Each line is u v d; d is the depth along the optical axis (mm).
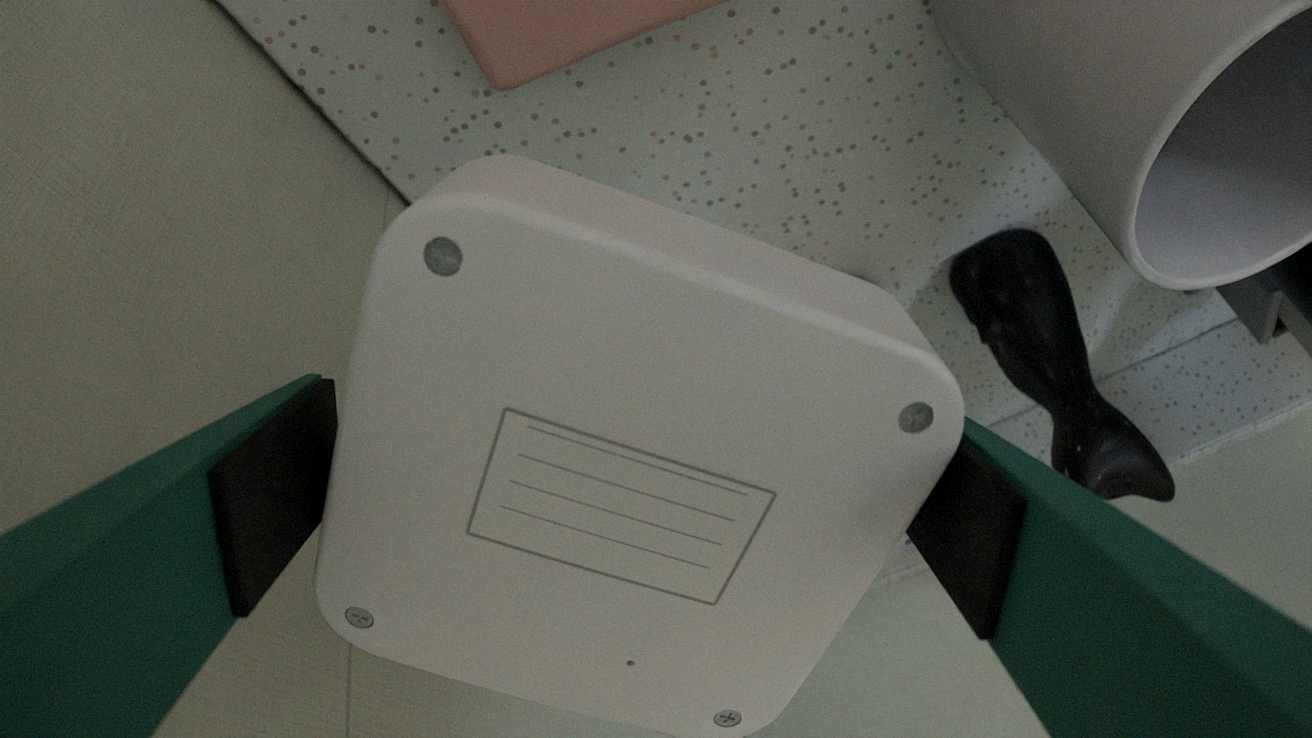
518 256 77
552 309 80
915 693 357
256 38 183
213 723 105
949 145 248
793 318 80
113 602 56
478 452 88
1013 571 76
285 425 86
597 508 91
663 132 228
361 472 89
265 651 120
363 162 222
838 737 362
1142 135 130
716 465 88
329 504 92
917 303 310
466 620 100
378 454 88
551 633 100
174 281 134
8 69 111
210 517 72
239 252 155
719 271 80
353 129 209
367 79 198
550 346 82
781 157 242
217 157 159
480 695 170
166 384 123
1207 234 173
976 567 81
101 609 54
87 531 55
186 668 67
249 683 114
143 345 122
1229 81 181
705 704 106
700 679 104
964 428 92
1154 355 376
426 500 91
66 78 124
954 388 83
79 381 107
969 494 84
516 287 79
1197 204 179
